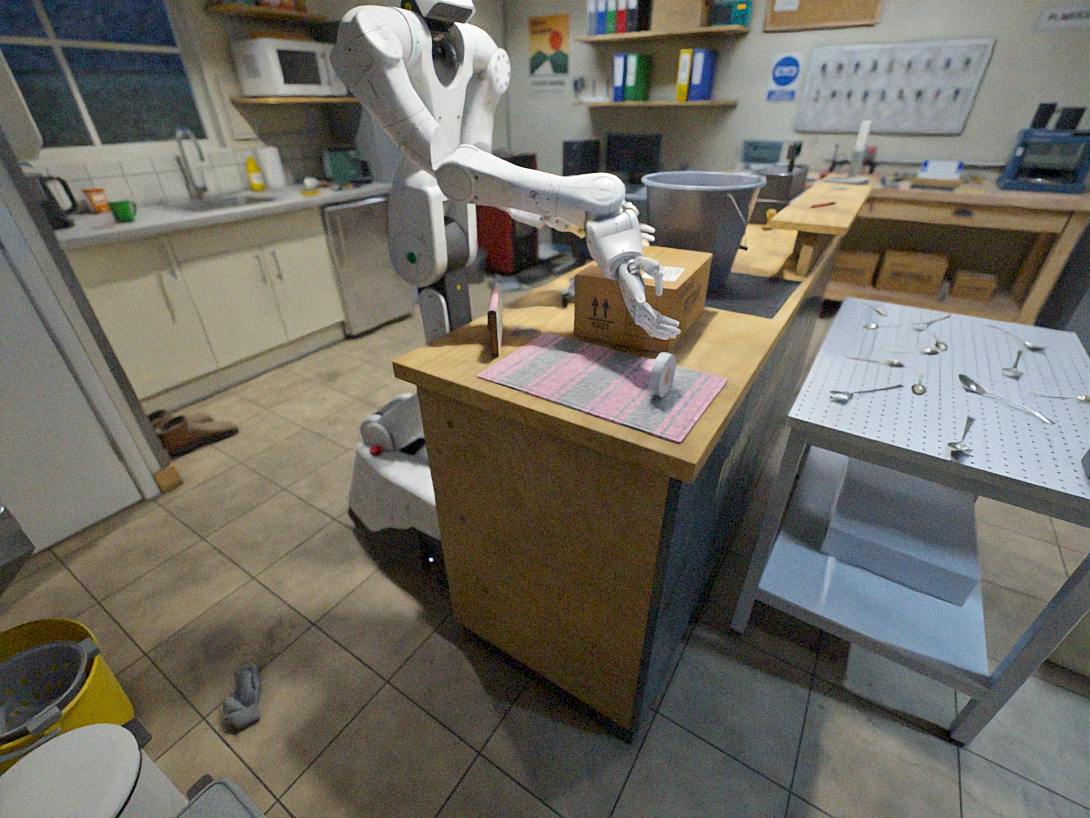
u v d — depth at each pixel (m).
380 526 1.651
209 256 2.519
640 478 0.823
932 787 1.165
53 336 1.662
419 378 0.999
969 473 0.950
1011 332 1.475
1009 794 1.152
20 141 1.572
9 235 1.504
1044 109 2.875
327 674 1.408
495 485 1.054
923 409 1.115
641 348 1.062
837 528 1.413
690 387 0.912
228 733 1.278
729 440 1.097
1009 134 3.119
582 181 0.972
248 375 2.925
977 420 1.075
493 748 1.243
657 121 4.186
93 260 2.148
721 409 0.854
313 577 1.696
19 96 1.545
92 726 0.951
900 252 3.433
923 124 3.299
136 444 1.944
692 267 1.089
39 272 1.581
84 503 1.869
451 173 1.000
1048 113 2.874
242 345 2.783
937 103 3.220
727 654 1.448
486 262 4.649
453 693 1.359
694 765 1.208
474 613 1.373
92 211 2.480
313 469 2.197
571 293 1.291
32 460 1.708
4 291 1.539
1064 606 0.968
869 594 1.347
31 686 1.172
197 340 2.582
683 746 1.243
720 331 1.141
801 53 3.487
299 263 2.926
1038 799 1.143
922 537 1.381
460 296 1.397
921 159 3.393
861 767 1.201
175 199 2.815
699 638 1.492
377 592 1.642
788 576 1.400
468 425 1.013
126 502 1.986
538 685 1.376
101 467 1.882
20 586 1.675
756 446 1.695
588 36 3.931
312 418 2.553
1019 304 3.220
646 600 0.952
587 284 1.053
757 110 3.774
